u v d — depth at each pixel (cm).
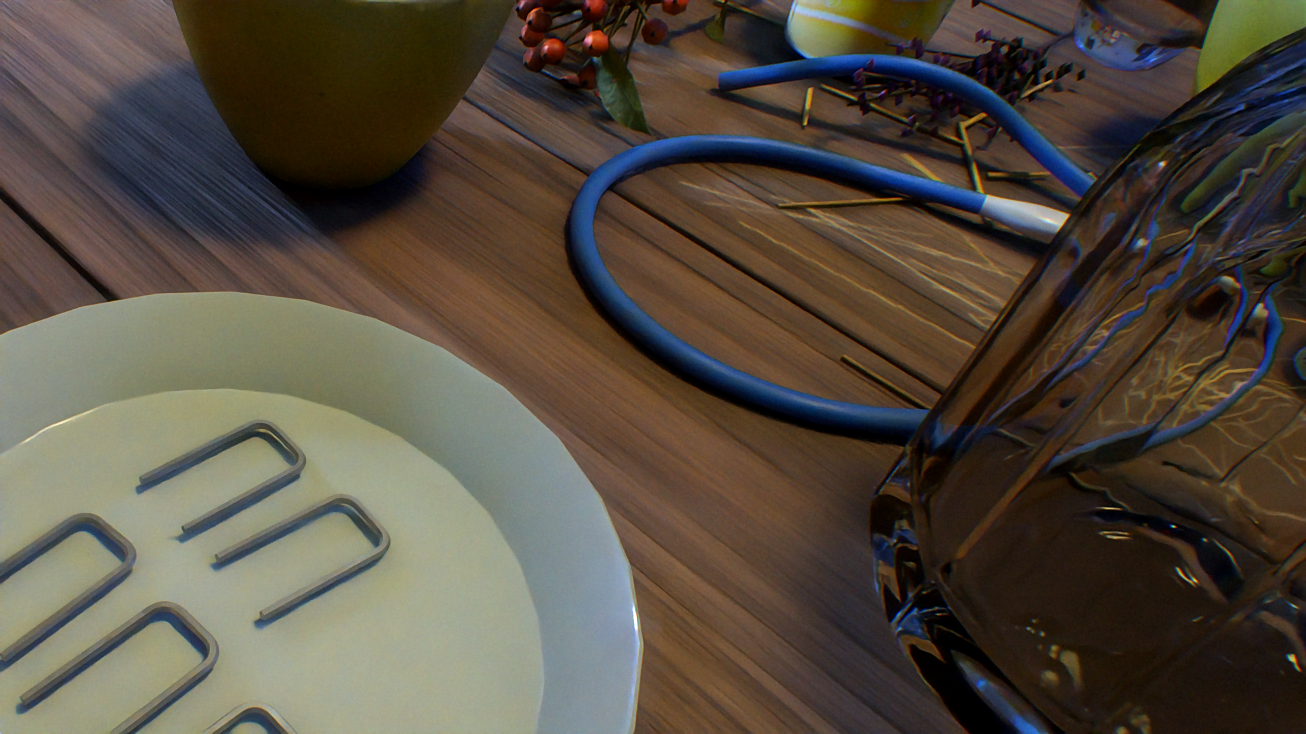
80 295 27.2
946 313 30.4
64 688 19.2
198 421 24.1
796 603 22.6
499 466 22.9
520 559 22.1
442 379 23.7
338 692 19.7
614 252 30.8
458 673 20.3
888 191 34.7
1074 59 43.3
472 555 22.2
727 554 23.4
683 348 27.1
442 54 26.7
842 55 35.8
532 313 28.5
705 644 21.7
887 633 22.3
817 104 38.4
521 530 22.3
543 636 20.9
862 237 32.7
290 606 20.9
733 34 41.7
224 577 21.2
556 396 26.3
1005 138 38.0
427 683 20.0
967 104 39.5
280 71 26.6
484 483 23.1
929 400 27.6
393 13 25.1
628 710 17.9
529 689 20.1
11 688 19.1
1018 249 33.0
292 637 20.4
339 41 25.6
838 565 23.4
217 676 19.7
